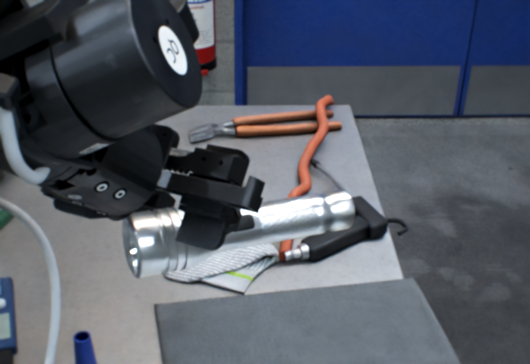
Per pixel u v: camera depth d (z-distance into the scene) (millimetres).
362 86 3171
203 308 864
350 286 902
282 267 938
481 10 3018
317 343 819
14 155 348
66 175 391
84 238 983
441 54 3110
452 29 3055
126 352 812
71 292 893
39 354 808
